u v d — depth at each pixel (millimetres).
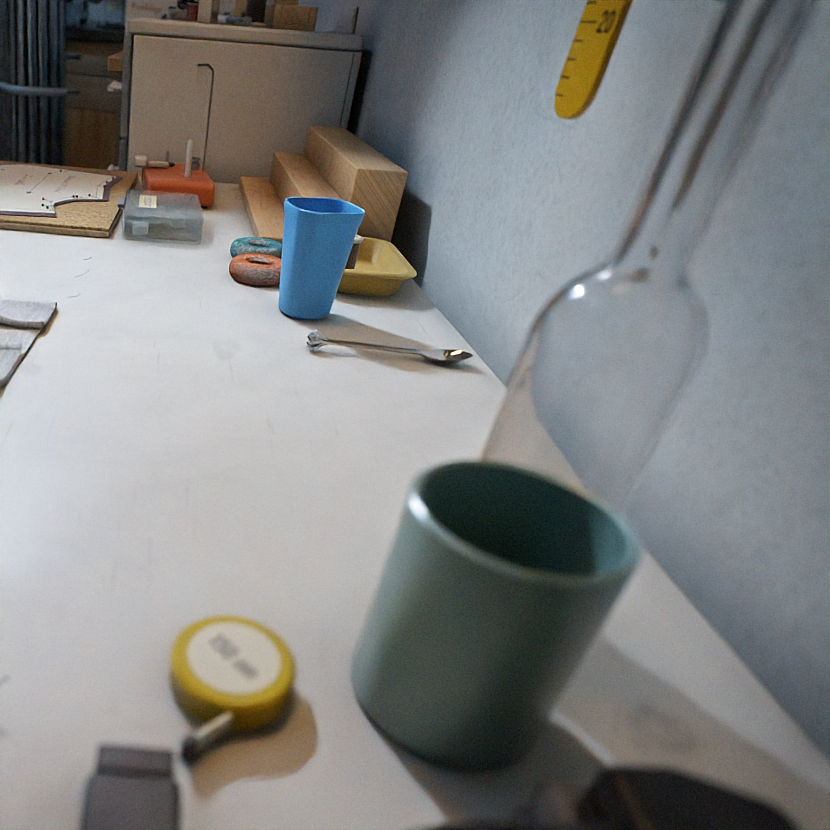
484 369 615
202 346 617
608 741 292
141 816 221
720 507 380
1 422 482
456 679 252
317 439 491
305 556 381
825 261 332
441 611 245
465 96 767
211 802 258
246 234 952
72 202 989
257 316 689
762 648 348
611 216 495
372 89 1144
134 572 361
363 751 280
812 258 338
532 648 236
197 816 253
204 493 426
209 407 521
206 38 1157
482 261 692
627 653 336
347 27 1359
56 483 424
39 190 1029
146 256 835
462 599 238
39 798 255
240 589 356
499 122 681
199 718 286
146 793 228
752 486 361
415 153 912
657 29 464
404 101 975
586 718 301
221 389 547
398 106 1000
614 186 495
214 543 386
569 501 271
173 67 1181
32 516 395
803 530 331
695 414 403
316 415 521
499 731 261
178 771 268
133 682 302
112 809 222
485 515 292
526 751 278
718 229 398
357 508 423
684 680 324
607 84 513
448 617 244
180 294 729
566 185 555
